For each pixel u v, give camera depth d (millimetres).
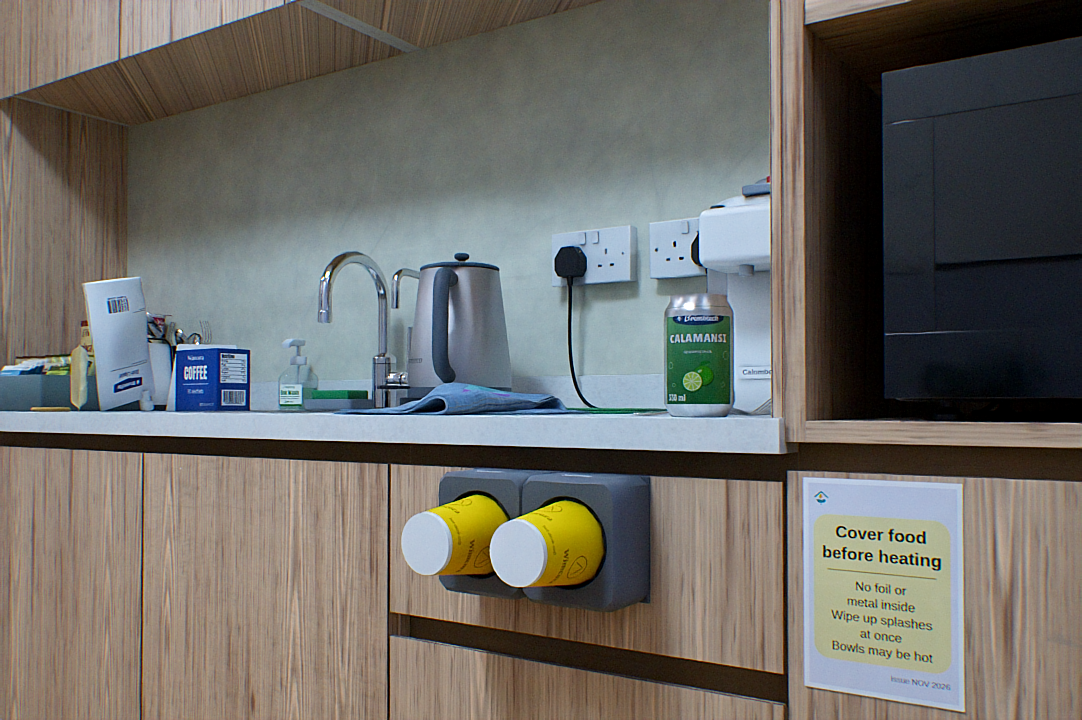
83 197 2268
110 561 1406
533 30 1700
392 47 1839
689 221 1498
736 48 1489
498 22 1718
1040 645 737
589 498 885
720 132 1501
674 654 906
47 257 2195
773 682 889
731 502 878
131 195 2351
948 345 789
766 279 1172
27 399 1685
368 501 1126
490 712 1023
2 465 1576
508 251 1722
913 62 945
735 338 1200
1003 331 766
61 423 1459
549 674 983
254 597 1232
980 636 761
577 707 964
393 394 1789
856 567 814
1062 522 730
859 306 982
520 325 1705
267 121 2082
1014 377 761
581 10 1646
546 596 909
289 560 1198
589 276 1596
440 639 1108
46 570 1499
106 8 1873
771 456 894
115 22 1856
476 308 1471
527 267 1698
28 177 2161
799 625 841
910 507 790
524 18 1700
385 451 1160
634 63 1587
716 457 925
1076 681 723
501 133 1735
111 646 1401
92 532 1432
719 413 925
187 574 1308
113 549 1402
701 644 891
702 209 1516
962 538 768
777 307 857
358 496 1135
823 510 830
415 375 1484
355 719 1131
